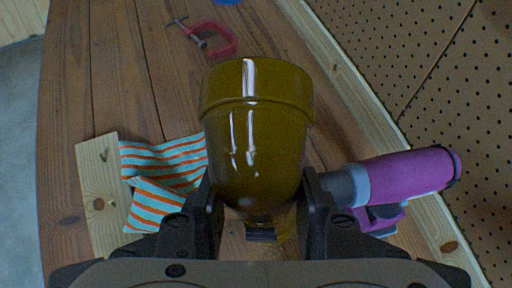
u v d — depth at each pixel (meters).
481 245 0.426
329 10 0.675
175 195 0.481
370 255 0.096
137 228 0.455
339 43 0.679
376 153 0.650
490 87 0.360
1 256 1.197
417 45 0.468
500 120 0.357
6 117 1.615
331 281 0.068
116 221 0.482
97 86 0.676
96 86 0.676
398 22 0.492
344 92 0.707
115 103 0.655
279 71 0.119
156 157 0.579
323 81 0.748
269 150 0.114
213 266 0.075
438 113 0.465
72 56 0.722
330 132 0.669
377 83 0.595
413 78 0.499
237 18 0.850
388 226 0.506
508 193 0.365
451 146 0.455
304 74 0.126
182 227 0.103
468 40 0.373
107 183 0.516
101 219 0.480
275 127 0.116
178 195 0.487
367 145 0.660
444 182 0.358
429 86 0.469
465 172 0.437
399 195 0.346
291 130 0.119
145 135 0.620
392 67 0.541
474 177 0.421
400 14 0.481
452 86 0.424
